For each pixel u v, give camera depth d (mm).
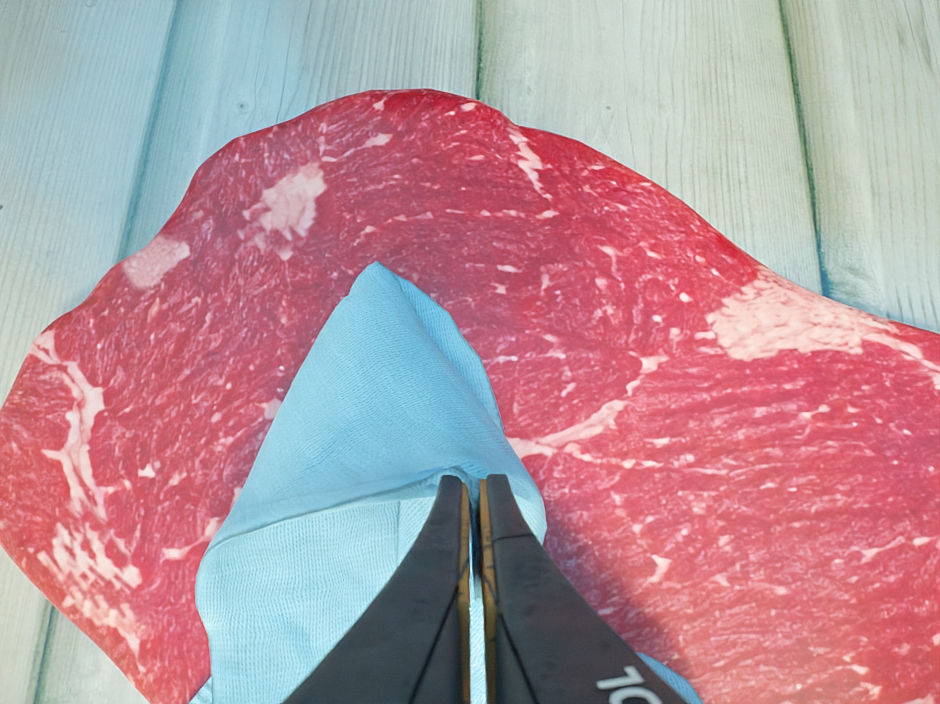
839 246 192
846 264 190
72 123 206
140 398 162
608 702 51
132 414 161
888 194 197
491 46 214
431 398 136
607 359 164
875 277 189
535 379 163
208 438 157
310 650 136
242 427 158
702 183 198
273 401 161
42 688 158
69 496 155
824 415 159
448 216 176
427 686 54
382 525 148
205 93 209
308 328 166
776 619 146
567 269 171
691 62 212
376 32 216
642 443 158
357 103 186
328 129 183
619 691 52
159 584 150
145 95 209
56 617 163
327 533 147
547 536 151
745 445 157
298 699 52
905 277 189
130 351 166
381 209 177
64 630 162
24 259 192
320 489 122
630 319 167
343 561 145
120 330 168
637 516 153
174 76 211
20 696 157
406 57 213
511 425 160
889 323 168
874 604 146
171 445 158
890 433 158
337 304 168
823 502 153
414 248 173
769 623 146
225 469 155
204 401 160
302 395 143
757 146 202
